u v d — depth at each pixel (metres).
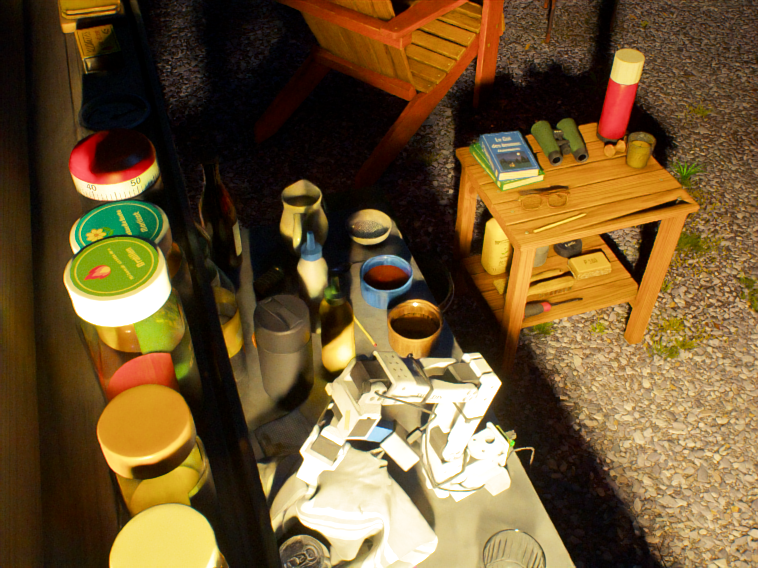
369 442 1.165
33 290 0.535
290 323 1.107
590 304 2.319
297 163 3.093
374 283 1.359
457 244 2.427
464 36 3.107
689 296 2.582
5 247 0.479
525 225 1.997
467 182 2.250
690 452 2.165
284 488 0.930
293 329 1.102
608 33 3.804
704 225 2.846
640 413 2.254
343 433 0.855
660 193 2.089
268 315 1.119
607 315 2.538
